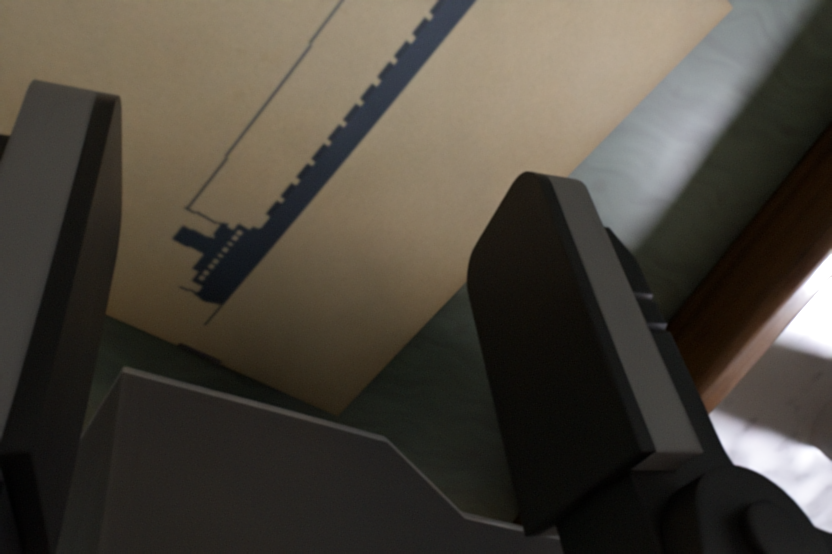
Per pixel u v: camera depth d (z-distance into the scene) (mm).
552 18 145
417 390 201
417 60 142
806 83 177
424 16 137
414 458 217
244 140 141
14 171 50
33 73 125
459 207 165
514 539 163
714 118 176
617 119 163
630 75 157
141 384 129
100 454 117
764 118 180
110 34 124
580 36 149
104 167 56
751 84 173
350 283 168
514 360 76
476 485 233
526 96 153
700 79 168
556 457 66
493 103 152
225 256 155
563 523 66
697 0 151
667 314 212
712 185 188
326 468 141
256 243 155
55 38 123
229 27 129
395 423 206
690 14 153
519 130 157
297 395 184
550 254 70
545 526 68
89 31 123
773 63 171
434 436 214
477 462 227
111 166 61
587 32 149
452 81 147
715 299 201
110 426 119
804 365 511
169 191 143
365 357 183
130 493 108
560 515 65
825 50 173
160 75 130
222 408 137
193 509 112
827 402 546
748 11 161
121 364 168
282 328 170
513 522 250
